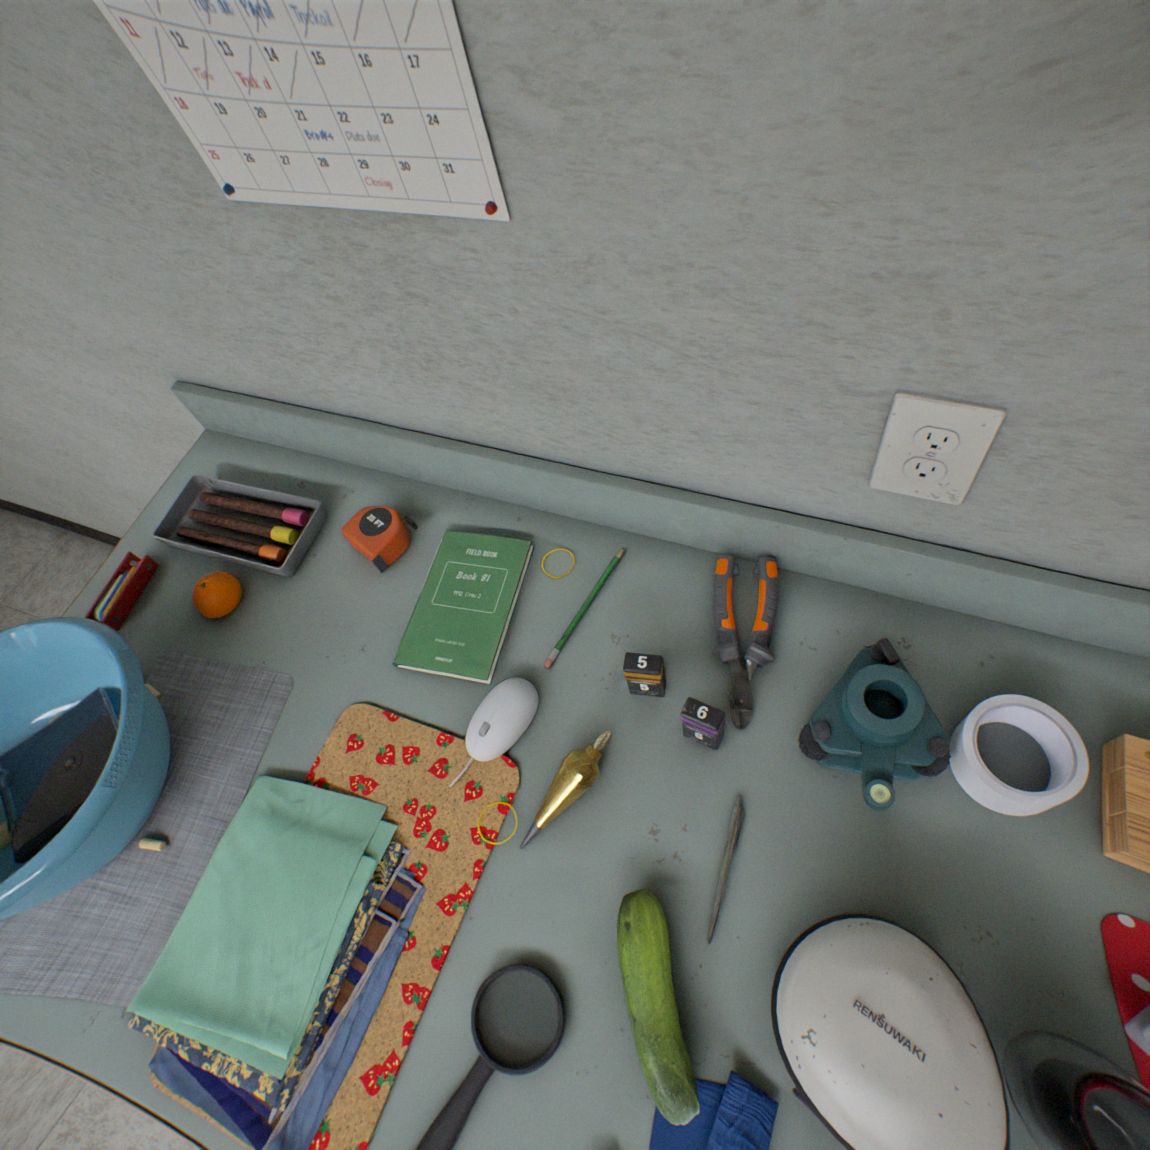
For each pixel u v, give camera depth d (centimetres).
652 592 81.2
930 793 65.4
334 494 97.3
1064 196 39.5
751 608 78.1
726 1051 57.9
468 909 67.1
